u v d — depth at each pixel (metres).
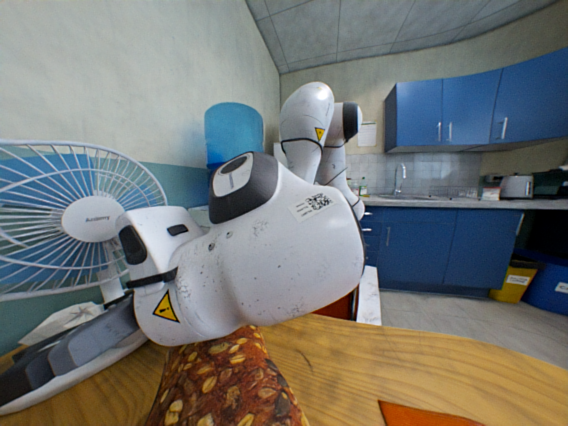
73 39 0.281
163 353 0.223
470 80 1.005
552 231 1.128
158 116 0.482
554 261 0.971
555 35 1.059
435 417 0.148
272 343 0.256
